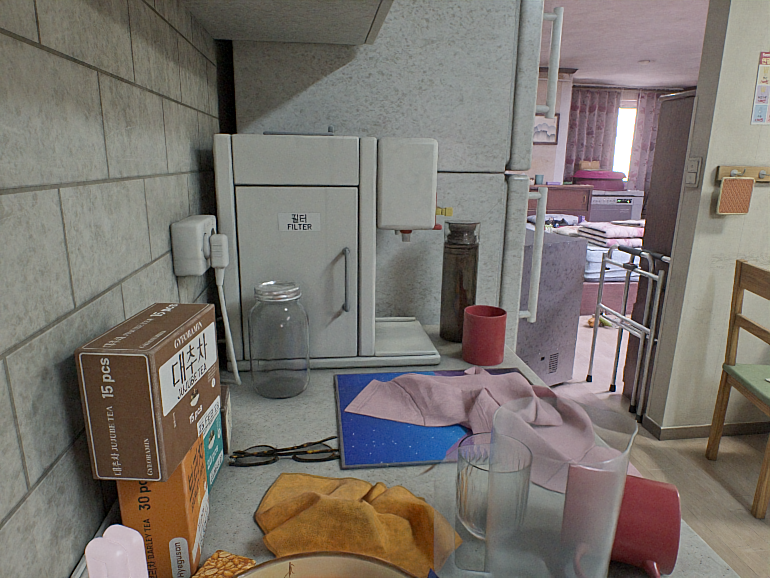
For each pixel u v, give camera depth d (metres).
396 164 0.850
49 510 0.366
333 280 0.885
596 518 0.461
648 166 7.355
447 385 0.797
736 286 1.976
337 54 1.053
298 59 1.046
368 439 0.691
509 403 0.754
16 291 0.331
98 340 0.388
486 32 1.079
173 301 0.692
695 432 2.326
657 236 2.467
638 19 3.796
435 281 1.203
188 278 0.773
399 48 1.065
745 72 1.939
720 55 1.923
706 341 2.219
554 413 0.738
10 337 0.324
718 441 2.132
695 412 2.306
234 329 0.885
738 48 1.912
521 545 0.507
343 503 0.486
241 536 0.513
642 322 2.595
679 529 0.439
